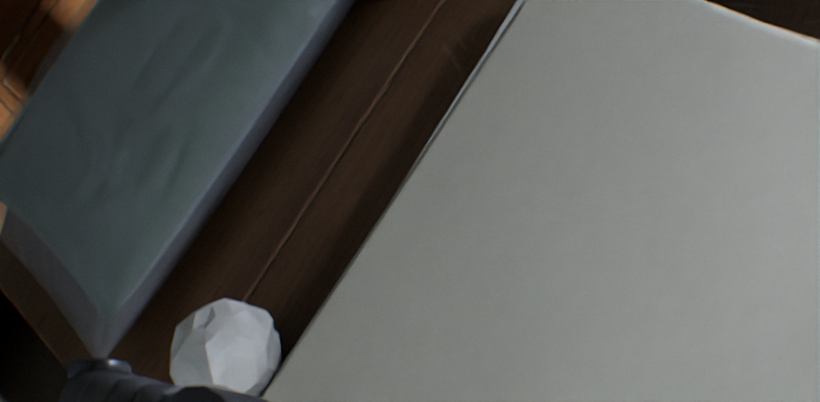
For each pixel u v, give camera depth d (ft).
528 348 3.272
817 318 2.845
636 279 3.175
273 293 4.106
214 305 3.844
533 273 3.374
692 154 3.250
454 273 3.537
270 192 4.351
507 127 3.675
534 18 3.817
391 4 4.435
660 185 3.264
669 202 3.223
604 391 3.081
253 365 3.752
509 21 3.877
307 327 3.778
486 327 3.383
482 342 3.368
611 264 3.240
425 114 4.074
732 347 2.935
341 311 3.726
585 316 3.214
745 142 3.172
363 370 3.570
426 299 3.554
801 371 2.810
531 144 3.590
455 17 4.205
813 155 3.042
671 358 3.015
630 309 3.145
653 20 3.536
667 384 2.989
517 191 3.540
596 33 3.640
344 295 3.750
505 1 4.098
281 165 4.383
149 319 4.420
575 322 3.223
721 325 2.977
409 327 3.543
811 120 3.090
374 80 4.300
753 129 3.176
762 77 3.232
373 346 3.589
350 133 4.246
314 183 4.237
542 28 3.777
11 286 5.029
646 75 3.459
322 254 4.056
